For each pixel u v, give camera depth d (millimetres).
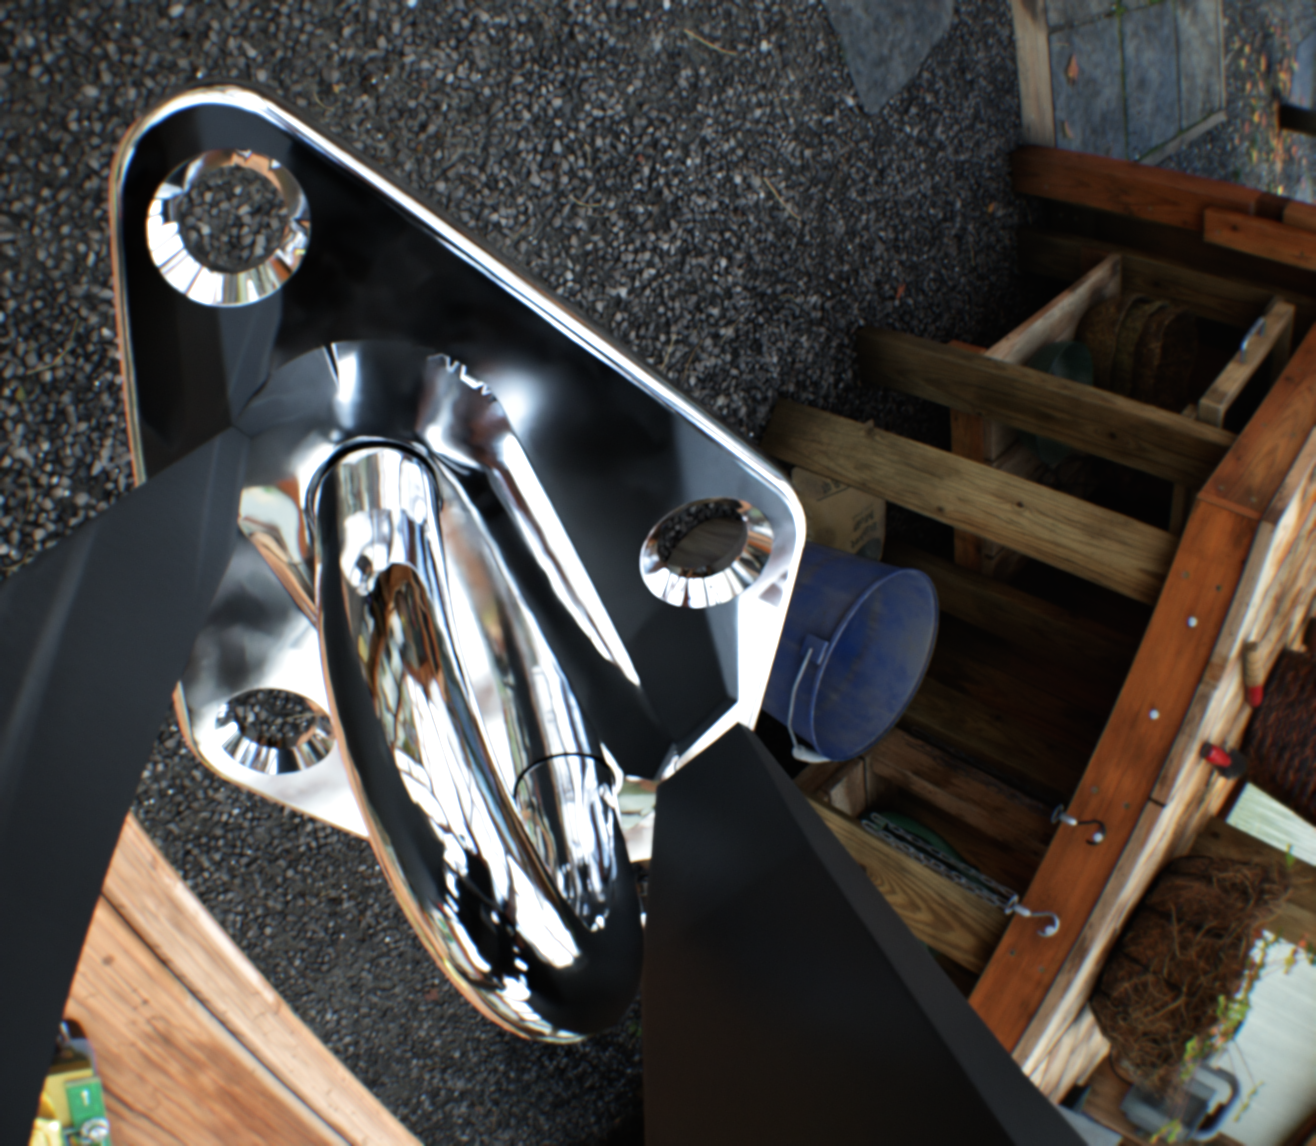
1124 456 1382
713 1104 71
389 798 50
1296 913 1221
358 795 51
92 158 795
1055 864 1133
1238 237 1508
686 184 1313
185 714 76
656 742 88
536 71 1097
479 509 69
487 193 1108
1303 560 1276
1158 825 1066
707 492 75
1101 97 2012
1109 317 1638
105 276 850
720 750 87
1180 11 2206
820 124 1444
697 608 81
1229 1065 1599
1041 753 1565
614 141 1207
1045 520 1270
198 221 895
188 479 53
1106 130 2069
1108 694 1742
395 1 943
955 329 1871
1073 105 1931
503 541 71
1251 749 1323
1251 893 1087
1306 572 1329
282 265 58
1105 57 1976
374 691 52
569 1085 1870
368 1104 273
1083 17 1870
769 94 1348
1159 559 1163
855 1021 66
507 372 66
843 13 1380
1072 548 1240
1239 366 1350
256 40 862
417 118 1017
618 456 71
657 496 74
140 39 782
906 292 1726
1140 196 1653
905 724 1718
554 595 76
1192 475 1306
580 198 1203
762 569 80
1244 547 1058
